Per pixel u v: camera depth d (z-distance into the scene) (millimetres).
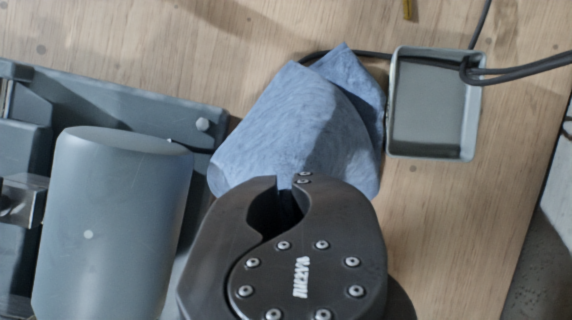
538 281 373
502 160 393
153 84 397
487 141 391
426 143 389
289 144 249
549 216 378
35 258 385
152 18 389
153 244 280
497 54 382
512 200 397
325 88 334
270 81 392
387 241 407
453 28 380
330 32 385
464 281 408
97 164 253
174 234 302
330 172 261
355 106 374
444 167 396
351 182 353
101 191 256
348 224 130
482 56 363
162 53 393
